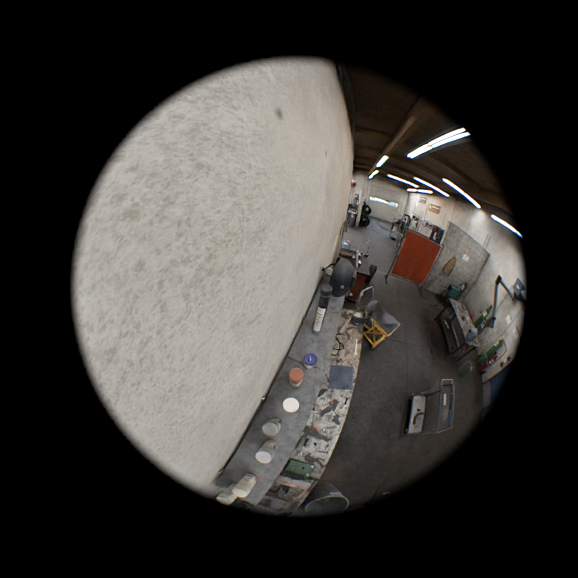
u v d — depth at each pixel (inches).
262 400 21.58
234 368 10.52
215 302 7.27
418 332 96.98
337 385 46.13
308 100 5.68
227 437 9.72
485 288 62.70
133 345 2.35
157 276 3.52
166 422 2.72
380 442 36.32
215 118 2.13
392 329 75.86
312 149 12.25
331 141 17.88
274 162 7.71
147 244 2.75
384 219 485.44
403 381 66.59
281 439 15.08
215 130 2.69
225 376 9.28
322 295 24.62
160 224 3.03
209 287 6.58
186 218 4.08
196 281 5.64
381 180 385.89
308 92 4.56
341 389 44.69
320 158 15.81
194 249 5.05
